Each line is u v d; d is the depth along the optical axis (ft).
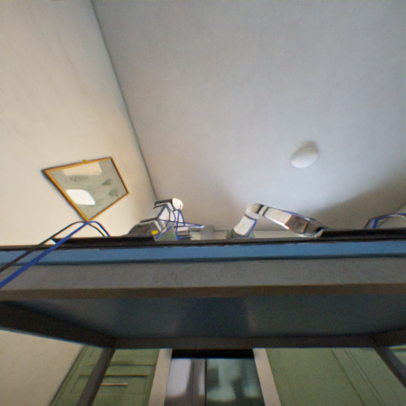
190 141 5.360
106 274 0.666
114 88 4.083
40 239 2.162
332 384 2.313
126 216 4.463
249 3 3.338
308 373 2.426
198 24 3.541
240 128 5.070
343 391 2.247
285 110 4.717
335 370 2.449
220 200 7.232
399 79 4.211
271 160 5.846
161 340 2.383
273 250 0.718
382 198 7.143
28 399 1.958
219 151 5.605
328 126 5.027
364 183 6.567
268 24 3.541
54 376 2.288
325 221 8.255
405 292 0.628
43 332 1.417
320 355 2.620
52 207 2.344
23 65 2.029
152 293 0.638
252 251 0.718
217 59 3.941
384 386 2.268
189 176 6.333
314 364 2.520
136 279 0.634
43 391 2.133
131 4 3.348
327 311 1.336
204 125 5.008
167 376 2.348
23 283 0.643
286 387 2.284
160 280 0.624
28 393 1.960
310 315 1.436
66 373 2.476
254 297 1.077
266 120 4.907
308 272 0.625
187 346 2.298
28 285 0.632
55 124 2.436
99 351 2.748
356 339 2.278
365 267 0.635
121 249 0.778
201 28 3.583
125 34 3.646
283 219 1.612
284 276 0.613
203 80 4.228
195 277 0.629
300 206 7.496
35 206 2.113
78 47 2.942
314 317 1.491
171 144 5.432
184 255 0.716
